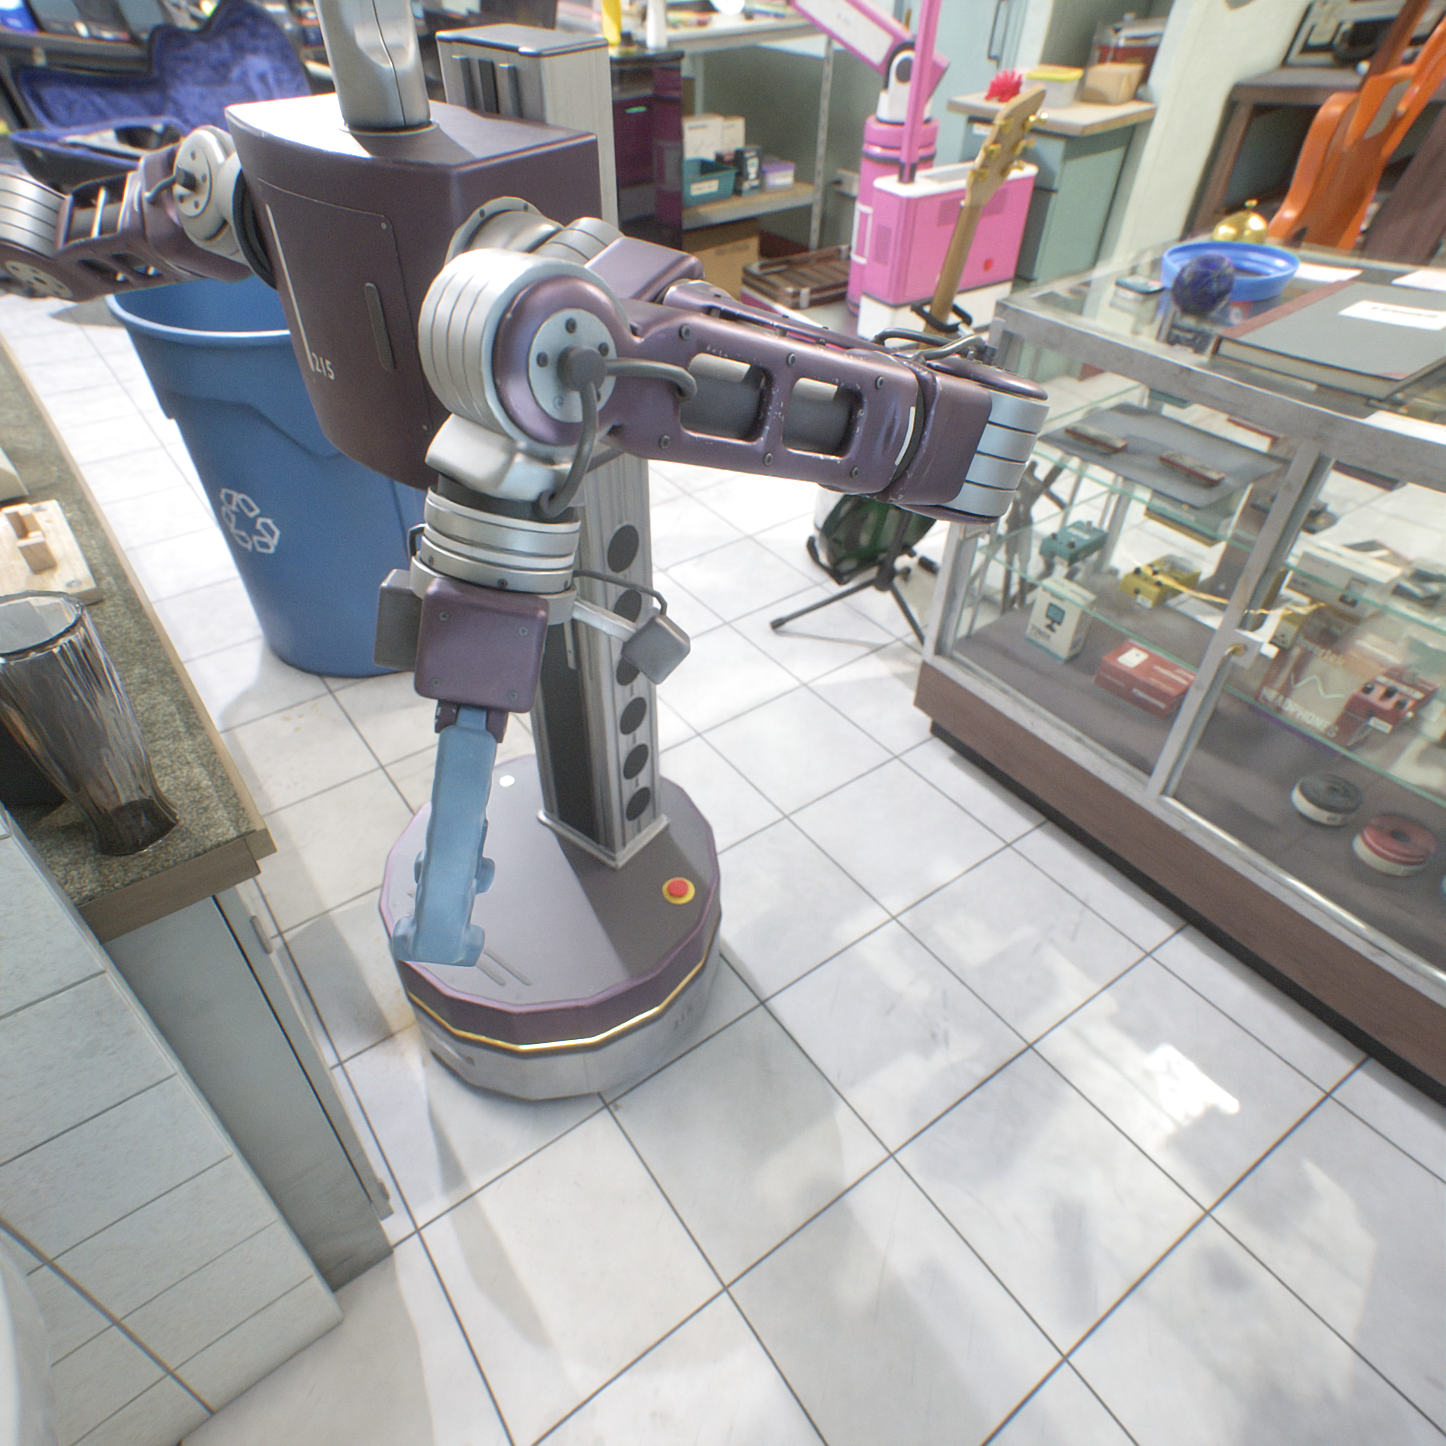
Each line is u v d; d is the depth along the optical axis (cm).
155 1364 106.7
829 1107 146.6
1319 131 189.7
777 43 409.4
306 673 226.1
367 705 217.4
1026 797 193.2
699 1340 123.9
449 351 36.0
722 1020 157.4
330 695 220.1
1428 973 136.3
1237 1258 131.7
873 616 243.3
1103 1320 126.0
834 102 395.9
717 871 146.9
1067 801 177.8
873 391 46.4
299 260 83.5
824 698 219.1
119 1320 99.3
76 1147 83.1
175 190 93.2
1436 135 186.0
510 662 37.7
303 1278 114.7
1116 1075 150.7
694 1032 155.8
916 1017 158.0
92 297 113.4
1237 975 164.2
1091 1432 117.6
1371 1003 144.3
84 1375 100.7
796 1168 139.8
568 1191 137.5
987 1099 147.7
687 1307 126.6
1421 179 188.6
